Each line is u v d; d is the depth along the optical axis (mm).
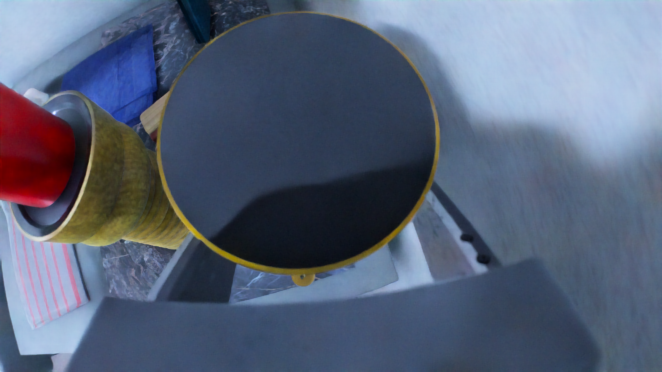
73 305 267
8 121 65
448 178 190
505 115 115
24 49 300
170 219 227
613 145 61
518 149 113
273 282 309
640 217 53
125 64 344
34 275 268
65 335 259
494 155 133
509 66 101
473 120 142
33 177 86
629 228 58
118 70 341
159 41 371
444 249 74
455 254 65
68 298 268
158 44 370
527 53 87
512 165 121
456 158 172
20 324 247
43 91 343
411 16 160
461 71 136
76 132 120
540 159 100
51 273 274
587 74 63
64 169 107
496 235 148
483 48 112
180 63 363
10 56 286
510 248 136
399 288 408
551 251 103
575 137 77
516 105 105
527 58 88
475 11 105
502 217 139
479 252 58
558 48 71
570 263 91
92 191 115
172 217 229
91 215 120
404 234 321
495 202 143
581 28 58
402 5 164
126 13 388
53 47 349
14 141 70
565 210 91
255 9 392
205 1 346
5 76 312
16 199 82
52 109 120
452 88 151
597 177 71
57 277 273
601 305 72
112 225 148
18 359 245
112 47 346
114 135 136
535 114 96
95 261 293
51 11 279
